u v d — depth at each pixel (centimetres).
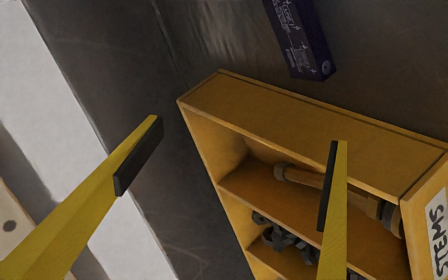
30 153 34.7
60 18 29.2
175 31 32.6
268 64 26.8
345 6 20.2
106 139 33.8
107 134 33.7
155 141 15.7
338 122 23.4
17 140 33.9
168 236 40.4
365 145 21.7
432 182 19.3
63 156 36.4
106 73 32.2
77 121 36.1
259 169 32.7
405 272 23.9
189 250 42.4
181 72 35.4
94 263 41.3
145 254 44.5
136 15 32.2
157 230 39.4
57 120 35.2
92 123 32.8
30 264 10.5
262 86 27.8
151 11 32.7
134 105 34.3
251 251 36.3
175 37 33.1
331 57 22.5
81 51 30.7
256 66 27.8
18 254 10.7
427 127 20.8
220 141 32.1
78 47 30.5
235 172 33.2
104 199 13.3
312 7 21.4
